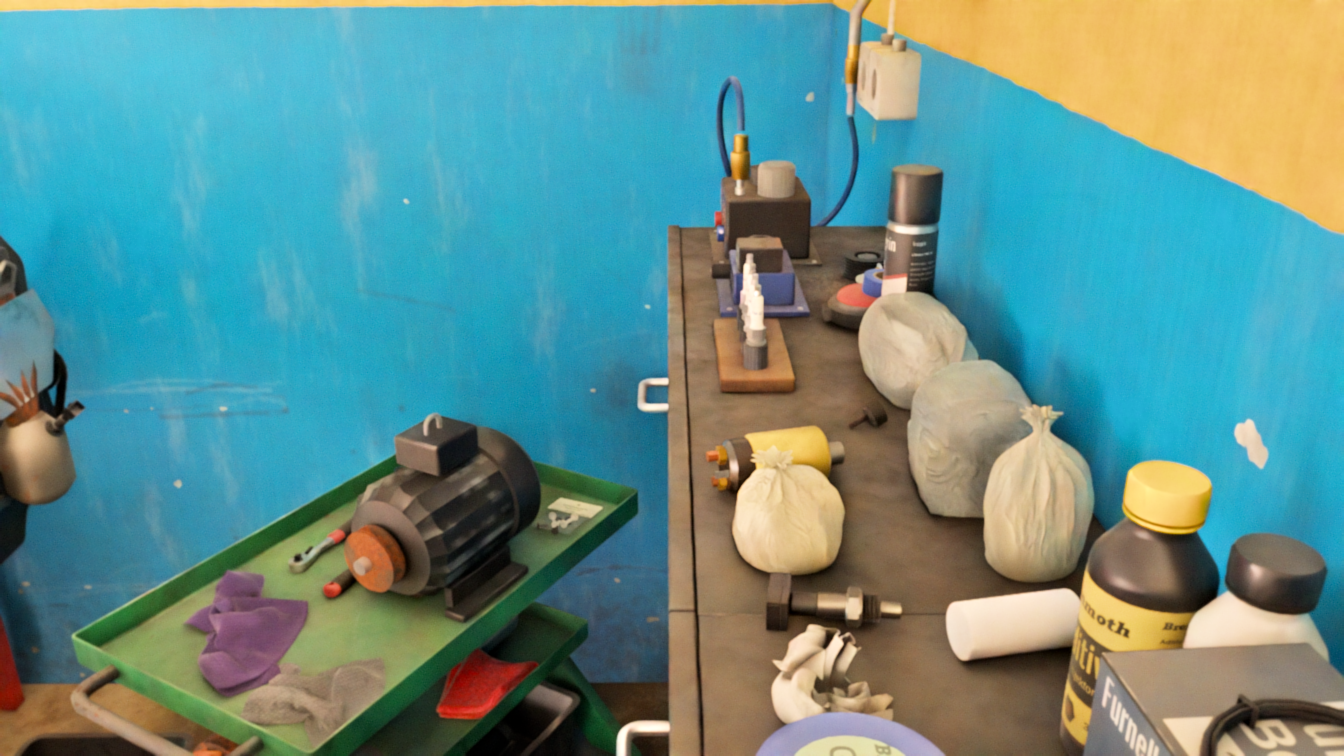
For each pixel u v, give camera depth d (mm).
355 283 2318
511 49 2131
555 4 2099
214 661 1573
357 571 1629
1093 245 818
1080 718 561
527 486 1799
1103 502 802
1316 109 536
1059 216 888
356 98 2170
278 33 2123
